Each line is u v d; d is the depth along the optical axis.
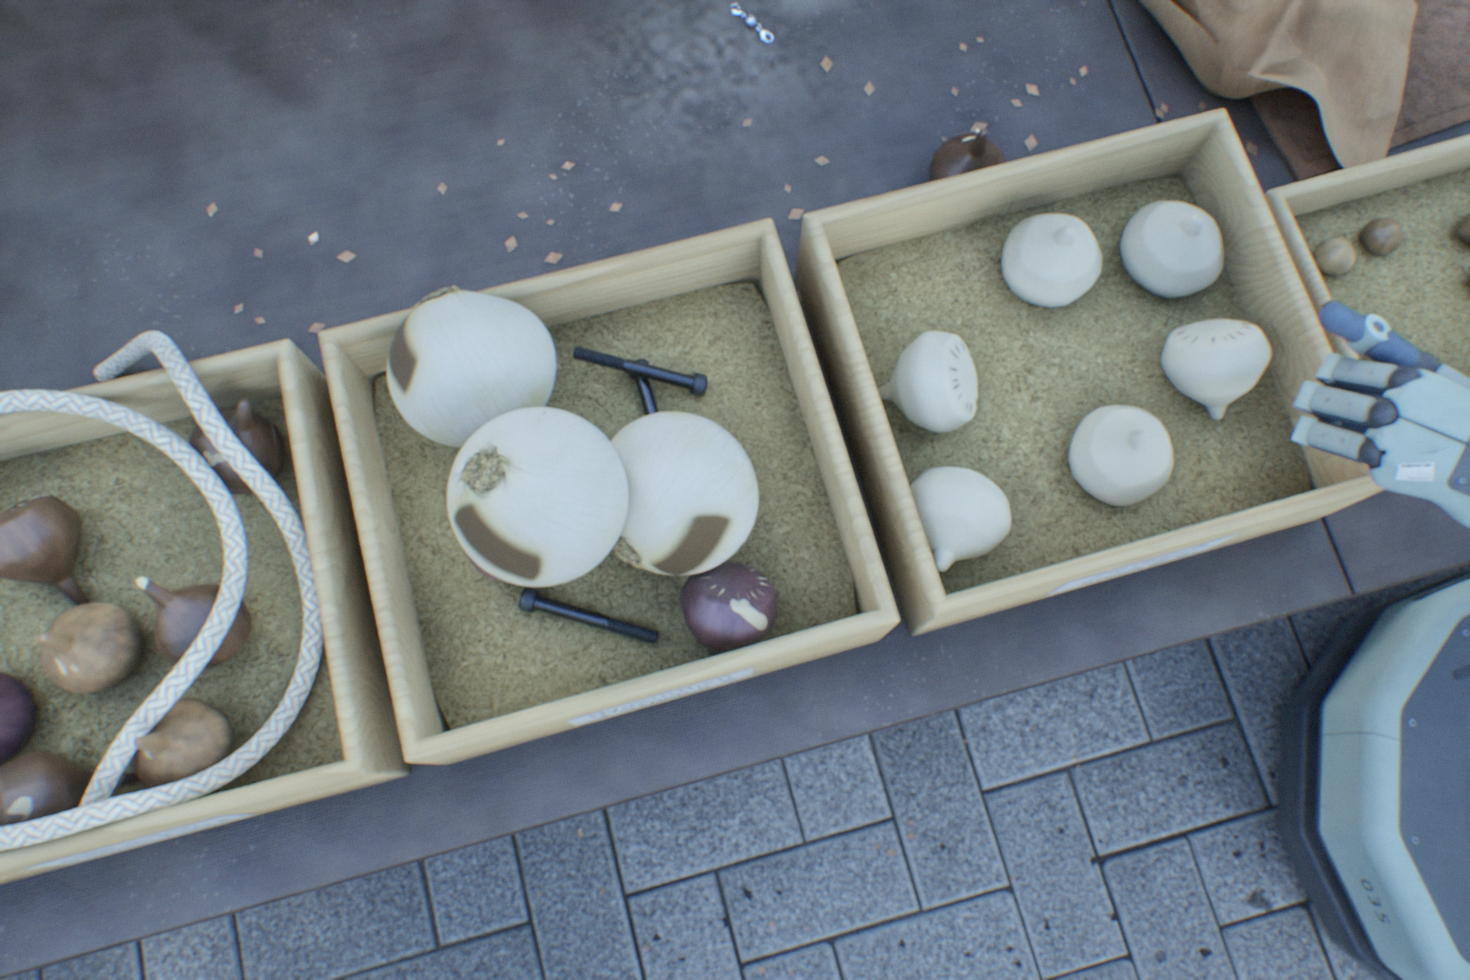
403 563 0.635
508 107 0.753
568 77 0.760
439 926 1.334
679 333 0.676
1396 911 1.137
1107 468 0.620
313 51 0.762
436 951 1.330
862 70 0.764
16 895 0.624
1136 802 1.381
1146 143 0.662
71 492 0.645
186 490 0.646
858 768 1.386
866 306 0.683
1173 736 1.406
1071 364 0.672
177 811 0.555
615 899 1.343
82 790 0.580
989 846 1.365
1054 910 1.349
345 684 0.573
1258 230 0.651
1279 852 1.368
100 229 0.726
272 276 0.720
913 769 1.386
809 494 0.654
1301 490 0.660
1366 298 0.695
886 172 0.745
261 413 0.661
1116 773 1.389
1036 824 1.373
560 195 0.737
